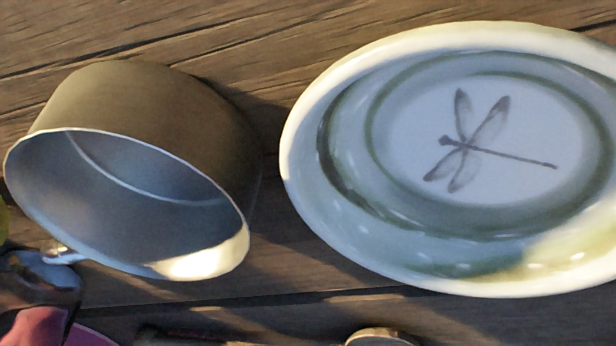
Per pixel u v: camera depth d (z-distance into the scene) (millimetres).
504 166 172
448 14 149
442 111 161
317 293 267
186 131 166
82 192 211
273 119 188
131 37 174
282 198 216
